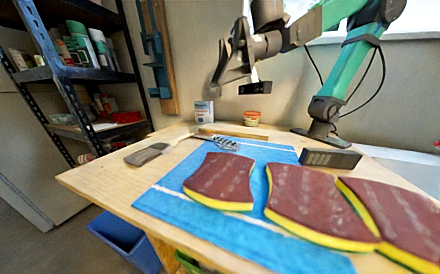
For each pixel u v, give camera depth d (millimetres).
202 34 555
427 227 123
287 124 590
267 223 149
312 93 501
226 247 126
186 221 152
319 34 267
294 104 543
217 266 119
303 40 269
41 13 562
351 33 314
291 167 219
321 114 374
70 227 947
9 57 638
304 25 252
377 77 411
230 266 115
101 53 613
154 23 553
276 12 250
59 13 570
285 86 526
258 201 179
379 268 111
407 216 136
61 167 902
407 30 407
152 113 894
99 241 861
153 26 551
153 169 259
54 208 897
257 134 420
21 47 667
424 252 103
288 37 261
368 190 173
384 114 445
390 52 375
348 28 321
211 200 161
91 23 670
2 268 710
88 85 1029
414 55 358
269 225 147
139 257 540
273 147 354
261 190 199
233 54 227
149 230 150
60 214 933
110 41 687
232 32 246
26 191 766
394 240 113
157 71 682
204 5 504
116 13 659
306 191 167
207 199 163
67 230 926
